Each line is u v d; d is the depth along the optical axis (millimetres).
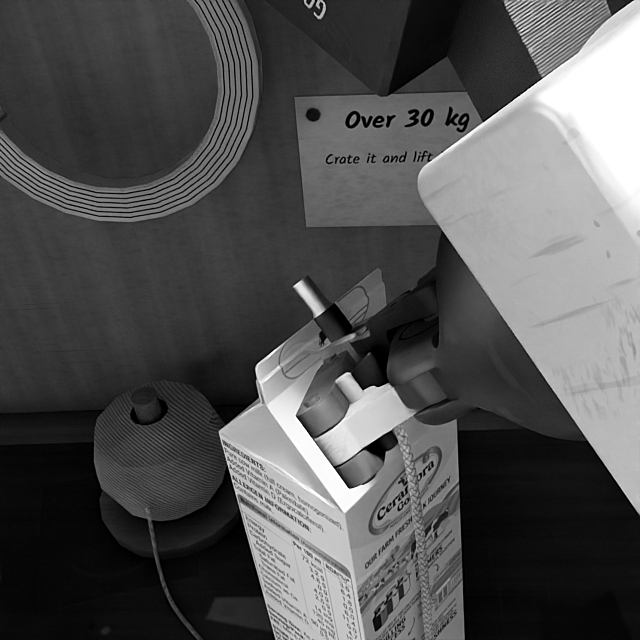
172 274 631
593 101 114
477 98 199
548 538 586
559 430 215
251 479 402
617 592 552
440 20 183
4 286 648
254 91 493
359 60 188
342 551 379
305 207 588
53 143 571
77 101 551
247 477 404
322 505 367
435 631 474
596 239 119
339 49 190
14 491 670
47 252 626
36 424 721
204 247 614
